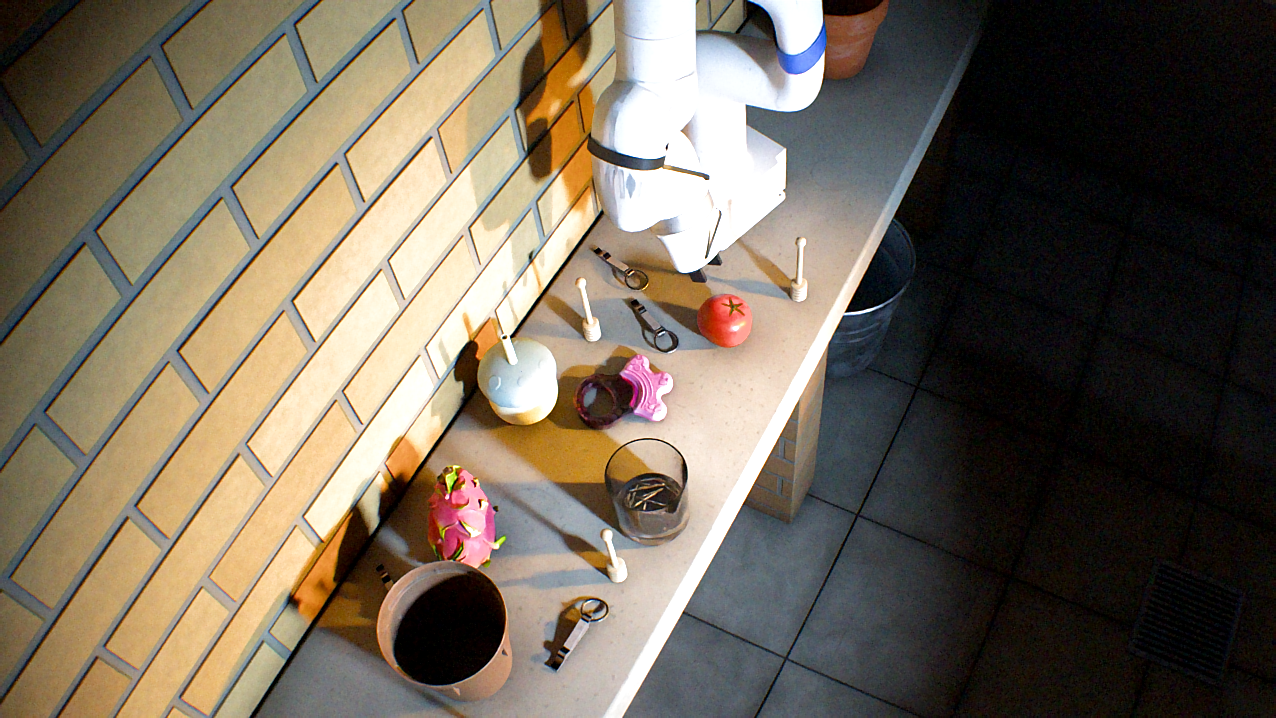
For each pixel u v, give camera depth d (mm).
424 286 1096
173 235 741
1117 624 1705
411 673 1007
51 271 643
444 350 1182
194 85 701
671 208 1133
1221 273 2104
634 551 1142
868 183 1410
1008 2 2079
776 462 1716
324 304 948
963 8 1614
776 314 1301
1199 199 2195
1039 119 2286
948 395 1998
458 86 1010
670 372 1267
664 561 1133
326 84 839
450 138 1036
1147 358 2002
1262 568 1723
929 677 1695
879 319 1879
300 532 1043
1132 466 1873
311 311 934
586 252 1381
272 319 892
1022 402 1974
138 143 673
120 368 735
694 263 1181
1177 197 2229
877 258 2017
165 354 781
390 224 996
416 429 1189
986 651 1709
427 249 1075
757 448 1201
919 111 1483
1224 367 1972
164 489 826
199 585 917
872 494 1897
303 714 1060
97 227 669
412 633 1056
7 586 688
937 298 2127
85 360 699
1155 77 2015
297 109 819
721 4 1517
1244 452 1860
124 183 679
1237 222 2177
